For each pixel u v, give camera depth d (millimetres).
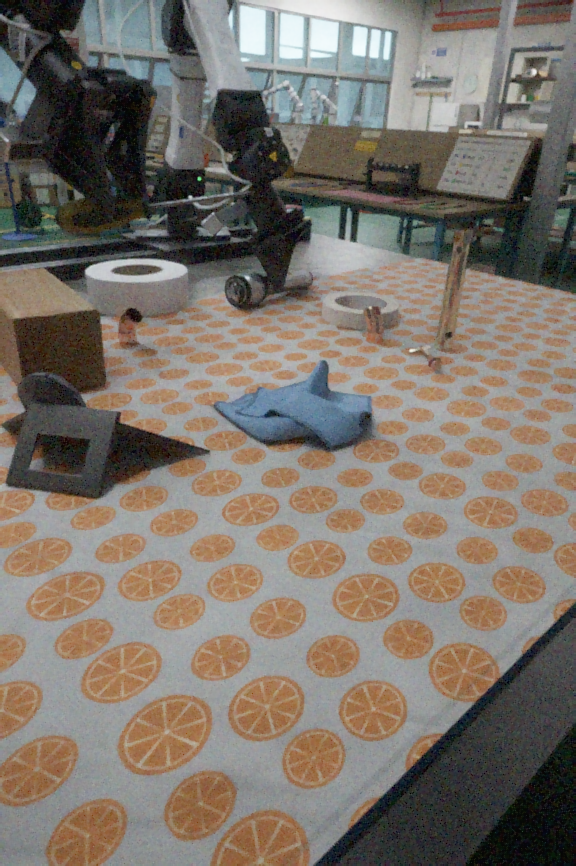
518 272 3117
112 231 5337
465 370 742
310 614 369
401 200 2908
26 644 340
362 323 861
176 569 401
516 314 969
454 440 578
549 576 409
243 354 761
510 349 818
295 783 276
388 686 325
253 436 570
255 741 293
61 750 285
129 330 766
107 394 640
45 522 440
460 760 964
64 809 262
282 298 999
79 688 316
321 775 280
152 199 6325
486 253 5901
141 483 491
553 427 611
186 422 590
